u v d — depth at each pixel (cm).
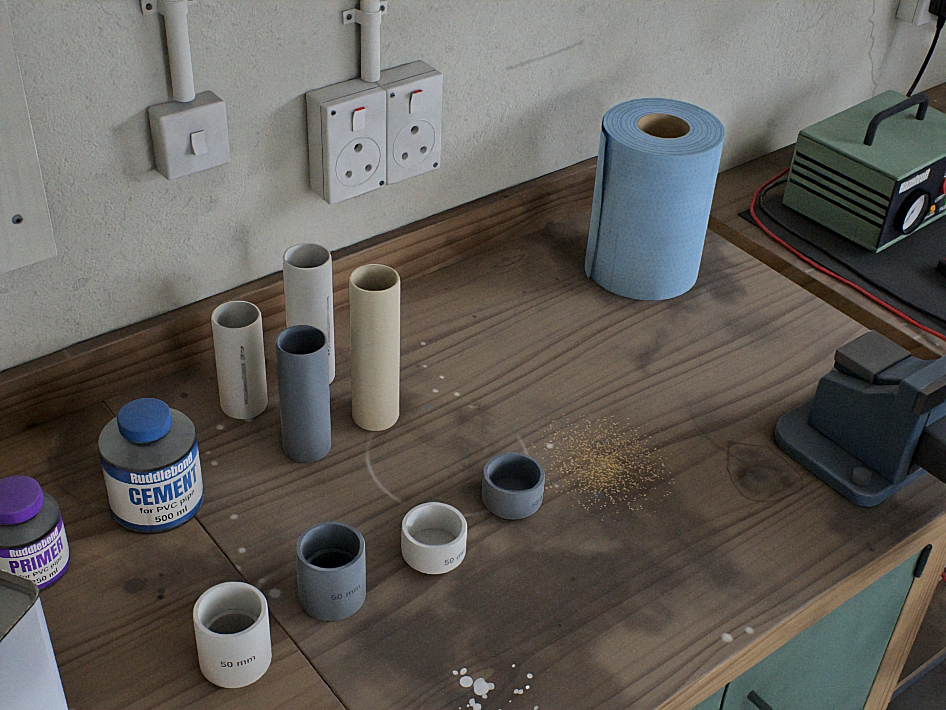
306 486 123.8
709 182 144.2
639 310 149.8
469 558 117.3
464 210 152.6
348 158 132.9
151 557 115.7
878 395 122.5
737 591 115.7
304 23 125.7
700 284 154.7
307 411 122.1
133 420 113.3
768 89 181.8
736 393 138.3
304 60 128.1
